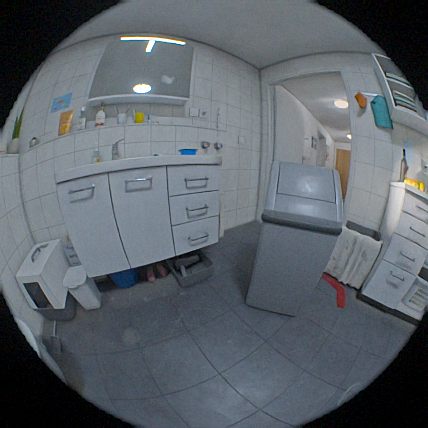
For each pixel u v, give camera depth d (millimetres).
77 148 576
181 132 1000
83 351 218
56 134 459
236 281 966
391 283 315
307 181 516
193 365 382
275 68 1102
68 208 381
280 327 574
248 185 1776
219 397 211
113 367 236
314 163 3026
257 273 641
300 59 782
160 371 316
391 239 374
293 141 1859
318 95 1538
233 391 243
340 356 245
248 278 992
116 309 606
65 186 352
